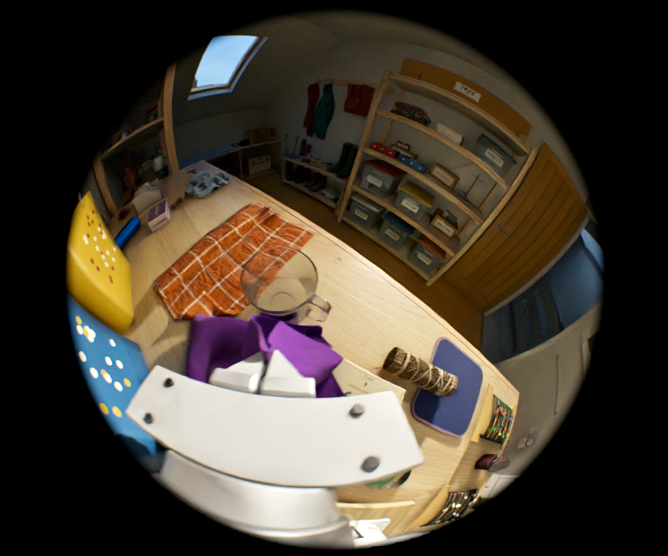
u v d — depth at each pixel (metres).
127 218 0.228
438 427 0.156
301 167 1.968
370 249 1.695
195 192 0.314
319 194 1.923
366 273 0.300
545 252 0.653
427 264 1.482
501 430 0.114
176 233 0.253
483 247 1.190
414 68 0.397
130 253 0.185
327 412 0.055
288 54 0.541
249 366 0.083
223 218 0.305
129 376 0.059
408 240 1.798
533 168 0.401
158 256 0.212
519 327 1.501
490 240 1.100
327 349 0.145
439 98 0.581
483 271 1.315
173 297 0.186
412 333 0.251
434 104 0.728
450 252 1.234
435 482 0.085
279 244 0.294
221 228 0.266
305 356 0.129
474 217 0.921
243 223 0.286
